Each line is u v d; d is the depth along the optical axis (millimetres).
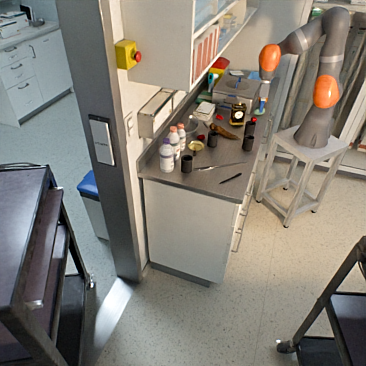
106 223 1699
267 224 2480
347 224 2505
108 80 1086
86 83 1129
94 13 945
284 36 2348
